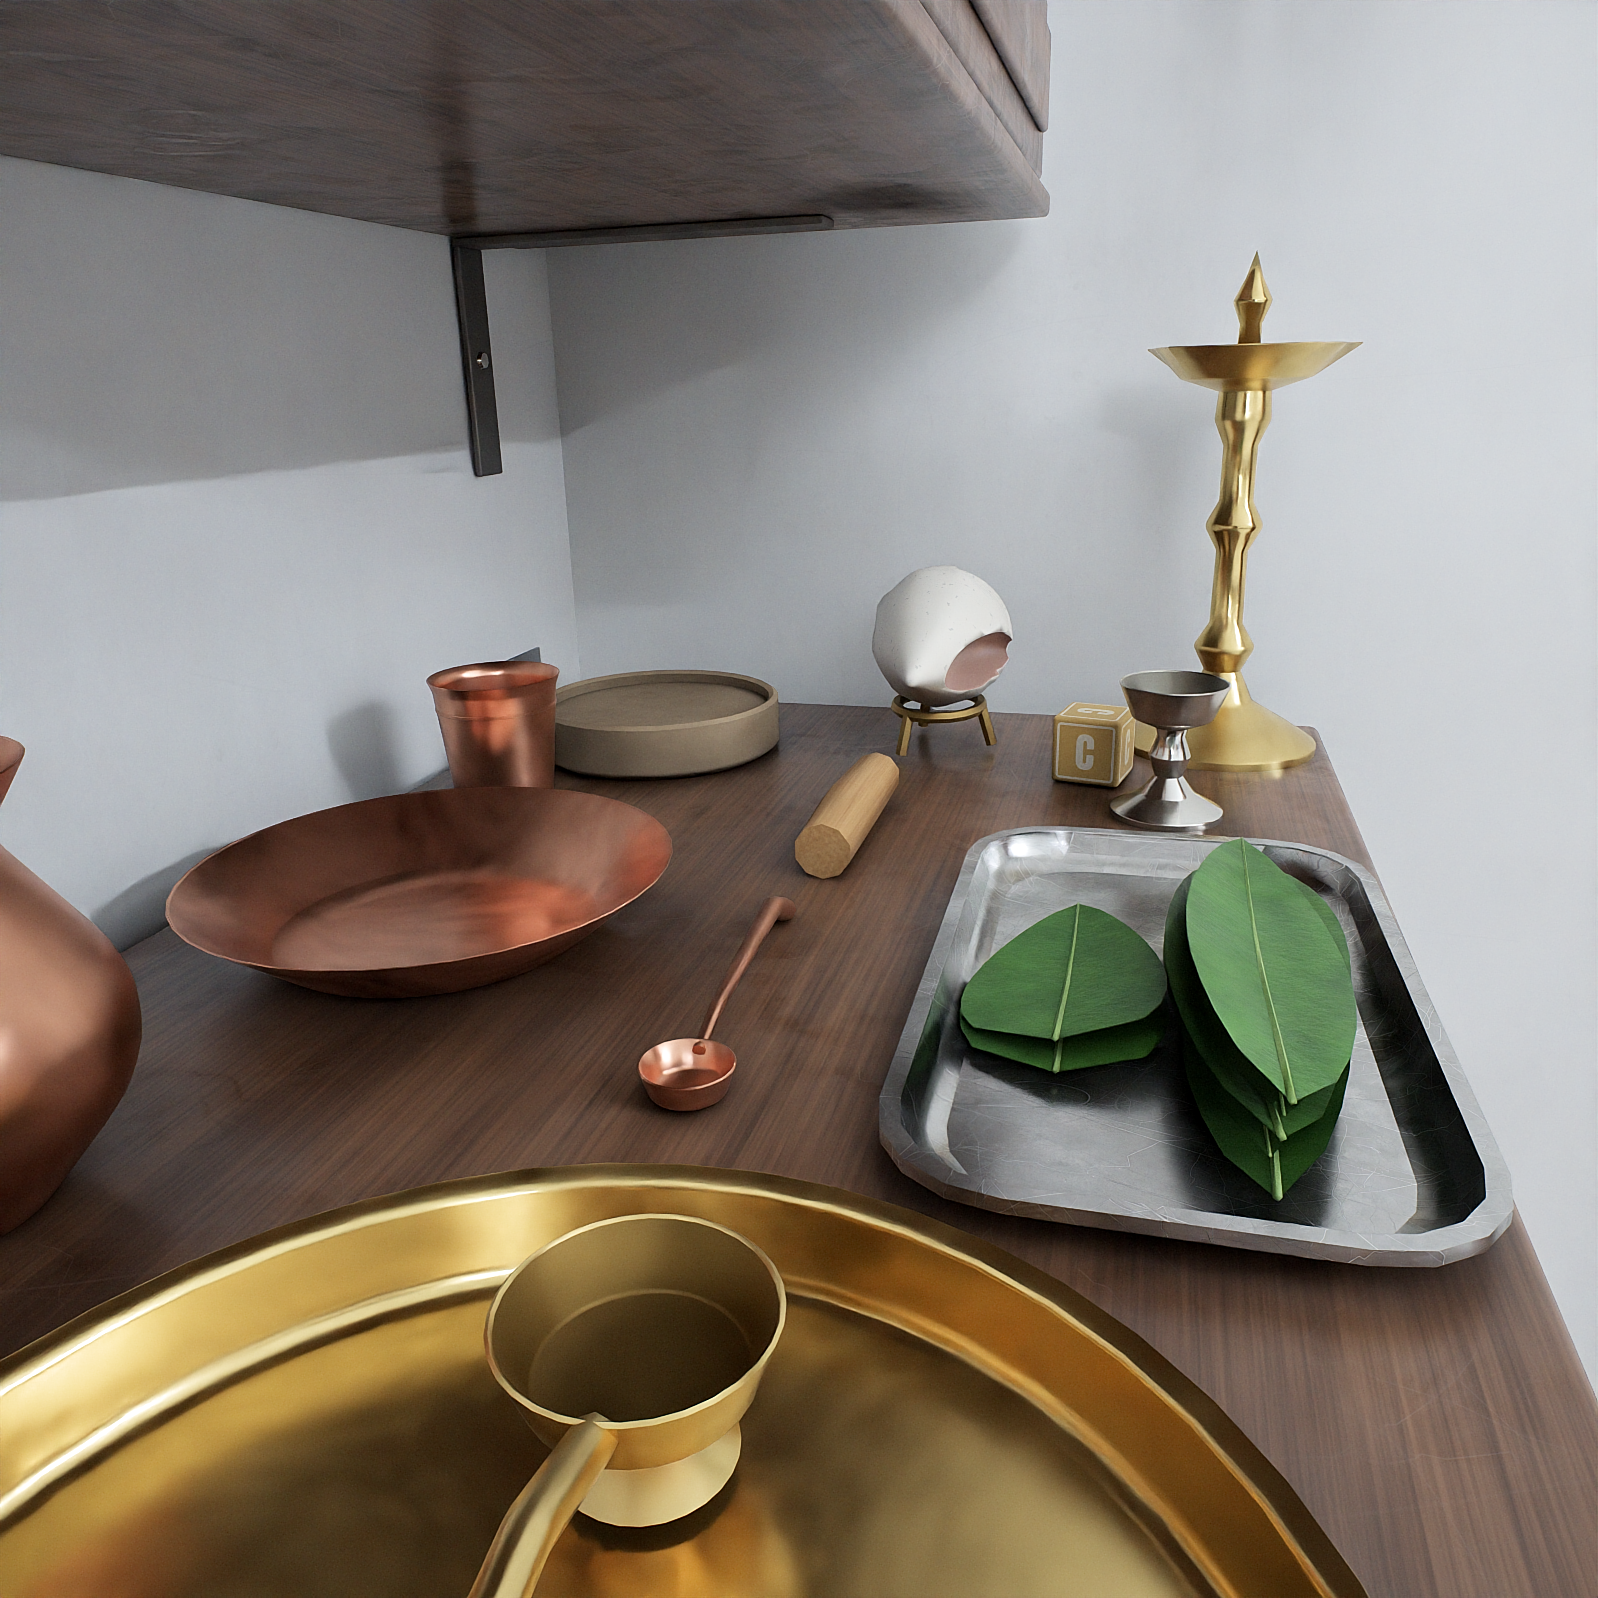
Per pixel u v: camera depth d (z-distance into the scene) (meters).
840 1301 0.260
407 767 0.638
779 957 0.422
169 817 0.483
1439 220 0.616
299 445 0.542
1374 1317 0.256
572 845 0.492
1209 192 0.639
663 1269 0.238
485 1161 0.315
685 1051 0.349
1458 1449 0.224
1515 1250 0.274
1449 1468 0.220
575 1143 0.322
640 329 0.743
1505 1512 0.212
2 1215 0.279
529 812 0.509
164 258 0.463
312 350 0.547
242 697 0.518
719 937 0.439
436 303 0.637
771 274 0.712
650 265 0.730
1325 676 0.697
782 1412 0.235
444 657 0.665
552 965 0.421
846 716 0.719
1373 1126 0.317
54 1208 0.301
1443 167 0.608
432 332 0.635
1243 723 0.616
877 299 0.700
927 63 0.312
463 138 0.386
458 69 0.302
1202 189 0.640
